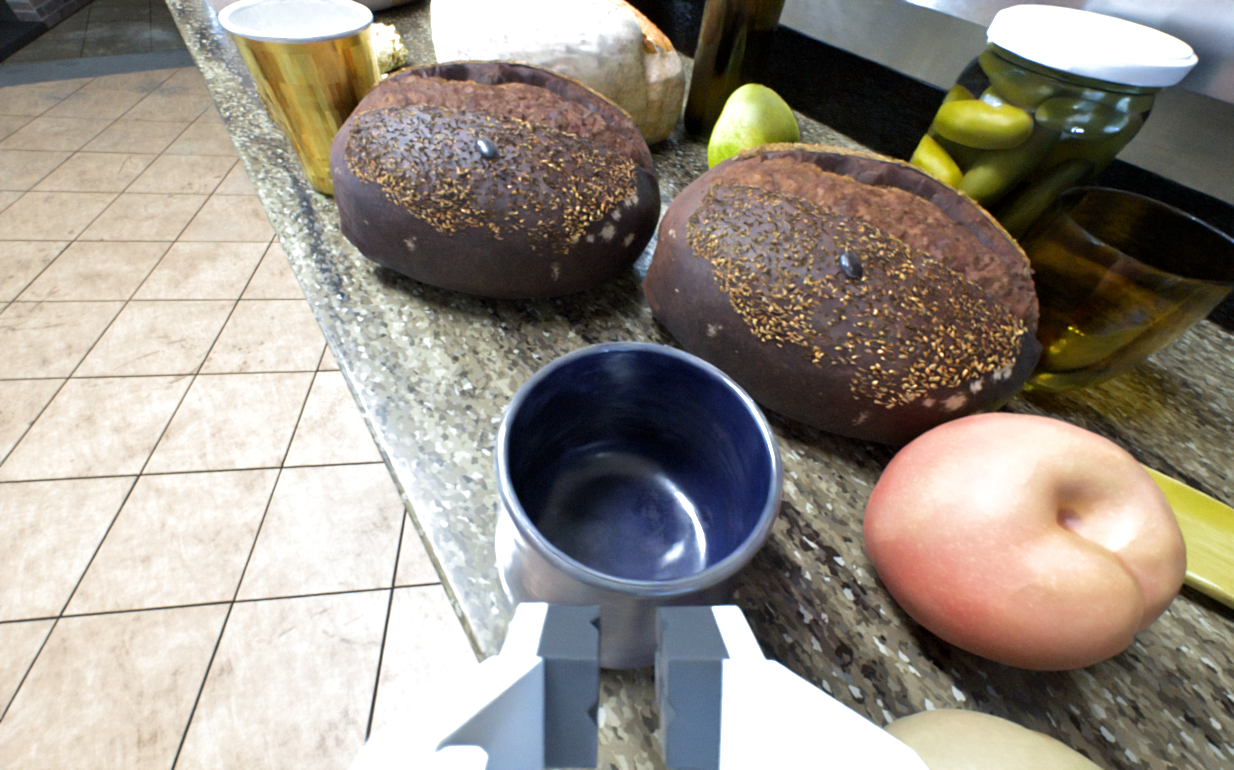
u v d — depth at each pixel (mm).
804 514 202
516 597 145
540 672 68
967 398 181
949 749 112
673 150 409
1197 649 181
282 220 301
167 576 960
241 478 1103
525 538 110
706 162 400
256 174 331
